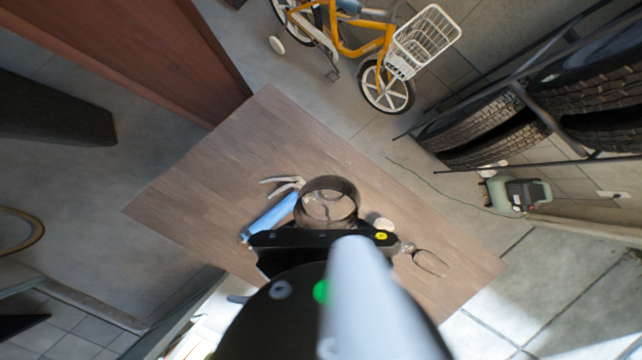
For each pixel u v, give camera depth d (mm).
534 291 1699
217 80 822
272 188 648
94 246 1259
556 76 498
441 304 779
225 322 1421
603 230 1170
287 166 645
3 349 1276
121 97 1173
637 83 374
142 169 1234
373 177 682
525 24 736
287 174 648
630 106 552
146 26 506
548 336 1780
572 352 1837
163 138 1226
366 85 1136
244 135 618
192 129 1238
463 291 783
